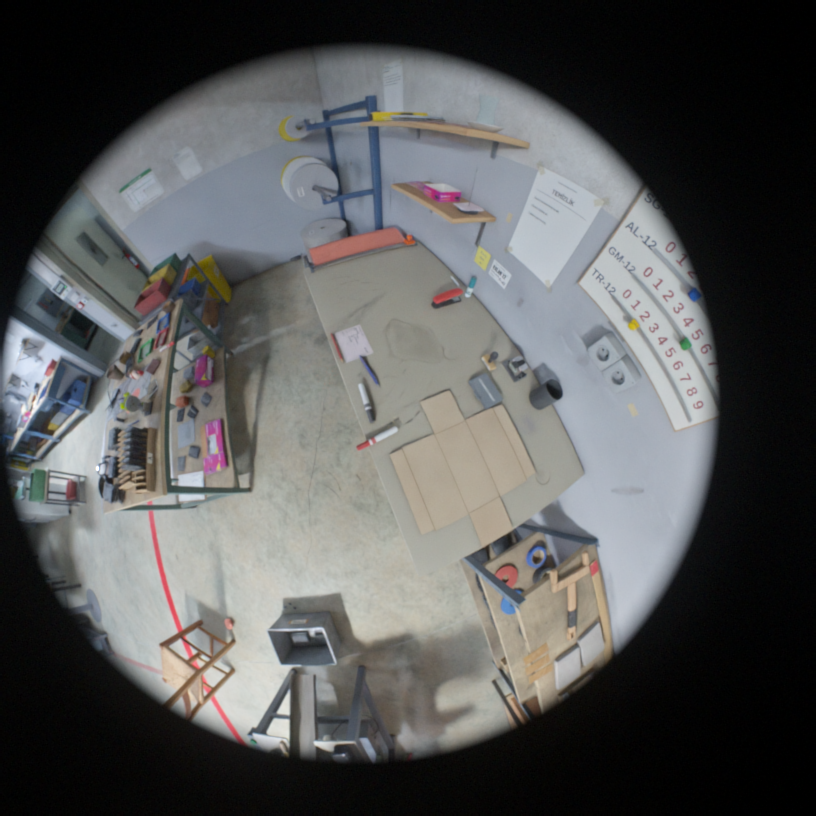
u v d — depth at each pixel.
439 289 0.833
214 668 0.780
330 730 0.500
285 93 0.705
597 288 0.307
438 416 0.632
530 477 0.530
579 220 0.265
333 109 0.780
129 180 0.745
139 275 2.182
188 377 1.629
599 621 0.305
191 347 1.839
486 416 0.614
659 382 0.218
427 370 0.696
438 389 0.668
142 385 0.911
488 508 0.517
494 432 0.593
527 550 0.744
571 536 0.565
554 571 0.439
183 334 1.523
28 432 1.274
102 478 0.697
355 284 0.888
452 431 0.613
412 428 0.632
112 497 0.607
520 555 0.742
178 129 0.627
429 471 0.577
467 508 0.527
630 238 0.173
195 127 0.686
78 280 1.111
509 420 0.596
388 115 0.423
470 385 0.658
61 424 1.842
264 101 0.719
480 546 0.483
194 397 1.553
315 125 0.591
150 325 1.126
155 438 0.776
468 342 0.722
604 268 0.266
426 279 0.863
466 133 0.235
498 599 0.676
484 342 0.716
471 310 0.776
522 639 0.552
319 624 0.911
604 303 0.305
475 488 0.545
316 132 1.124
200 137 0.786
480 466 0.565
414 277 0.874
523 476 0.531
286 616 1.035
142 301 1.101
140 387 0.908
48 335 1.204
